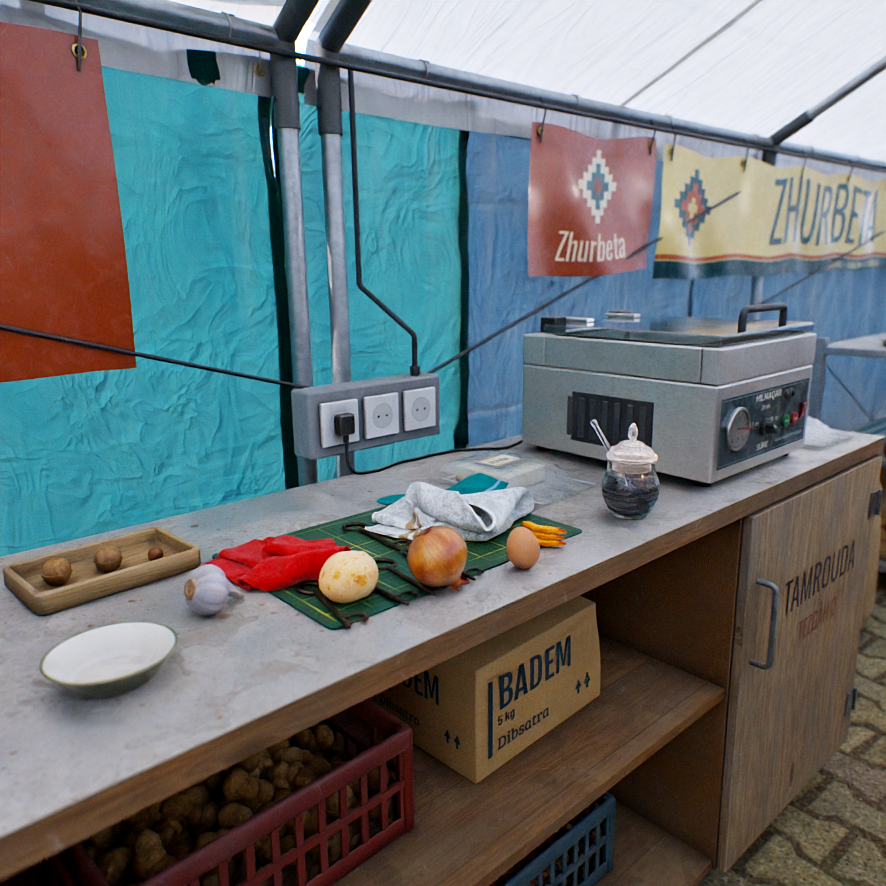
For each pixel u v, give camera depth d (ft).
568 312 7.409
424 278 5.970
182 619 2.782
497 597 2.932
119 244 4.121
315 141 5.144
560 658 4.099
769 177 8.911
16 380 3.929
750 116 8.353
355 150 5.034
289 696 2.276
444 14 5.097
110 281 4.132
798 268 10.002
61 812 1.837
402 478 4.585
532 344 5.041
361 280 5.244
